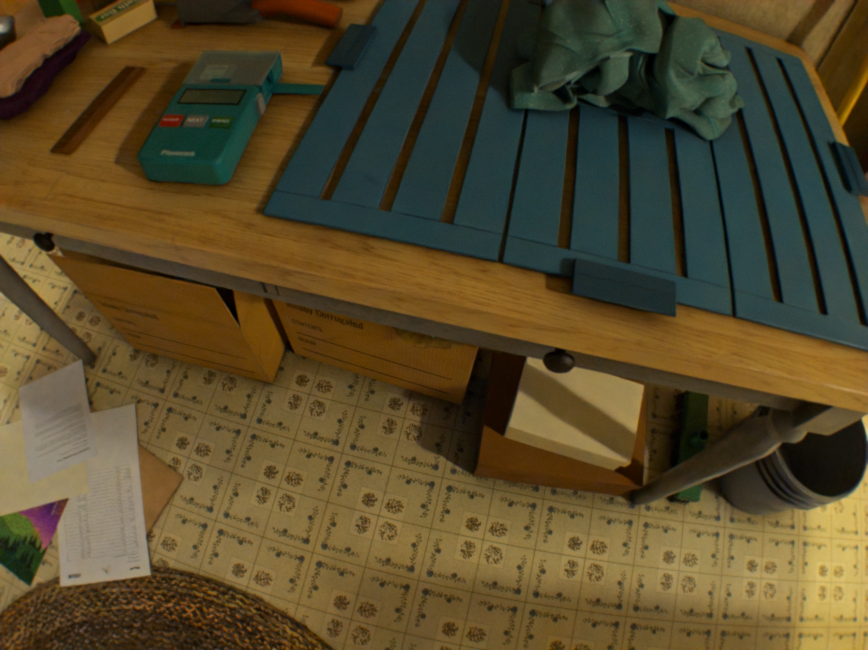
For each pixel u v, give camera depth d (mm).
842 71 769
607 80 535
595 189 521
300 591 976
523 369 1038
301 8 643
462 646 931
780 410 603
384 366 1137
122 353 1228
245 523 1041
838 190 552
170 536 1013
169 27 686
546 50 544
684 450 1082
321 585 985
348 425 1166
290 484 1091
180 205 503
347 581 992
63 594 912
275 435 1146
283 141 552
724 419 1191
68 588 920
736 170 552
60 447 1085
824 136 608
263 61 583
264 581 981
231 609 943
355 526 1052
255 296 1014
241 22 663
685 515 1071
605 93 555
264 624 932
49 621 876
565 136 560
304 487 1090
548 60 544
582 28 525
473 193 510
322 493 1085
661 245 488
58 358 1209
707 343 443
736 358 436
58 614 887
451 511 1076
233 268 495
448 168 526
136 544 992
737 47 706
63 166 534
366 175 518
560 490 1103
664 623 948
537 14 700
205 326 994
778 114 621
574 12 537
